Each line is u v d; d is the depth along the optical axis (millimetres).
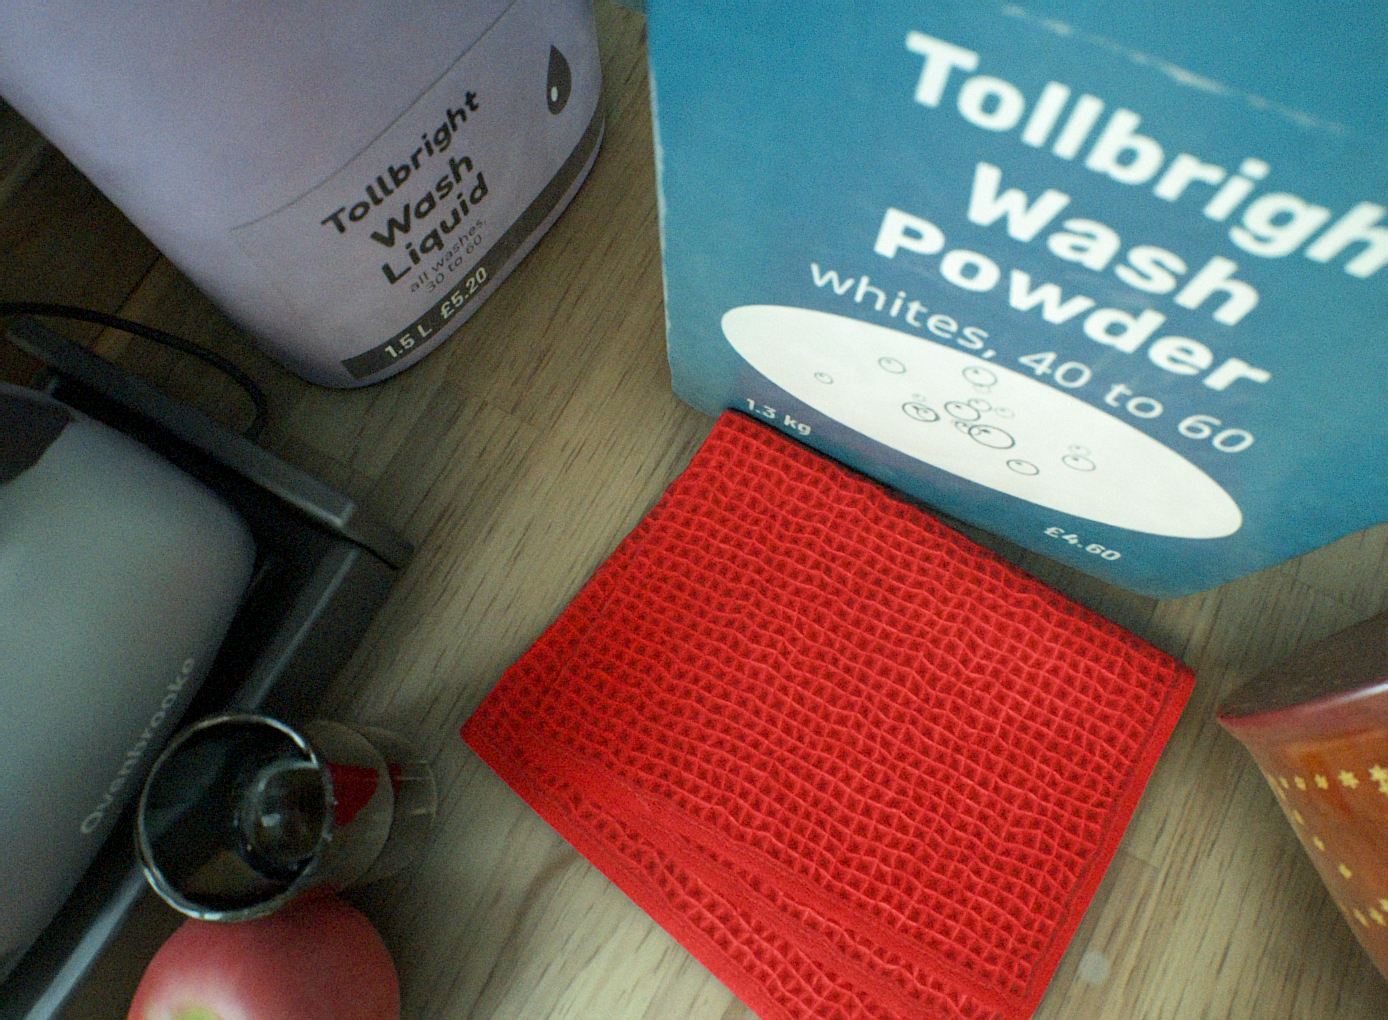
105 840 265
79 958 252
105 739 234
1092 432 231
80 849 244
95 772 235
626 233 358
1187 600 319
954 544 313
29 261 303
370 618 315
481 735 301
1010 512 299
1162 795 302
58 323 326
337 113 227
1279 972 287
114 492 228
